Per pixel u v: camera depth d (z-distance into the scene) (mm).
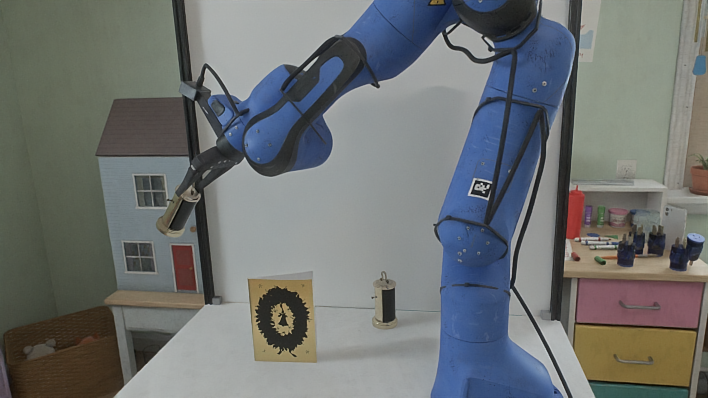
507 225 707
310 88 775
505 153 729
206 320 1221
